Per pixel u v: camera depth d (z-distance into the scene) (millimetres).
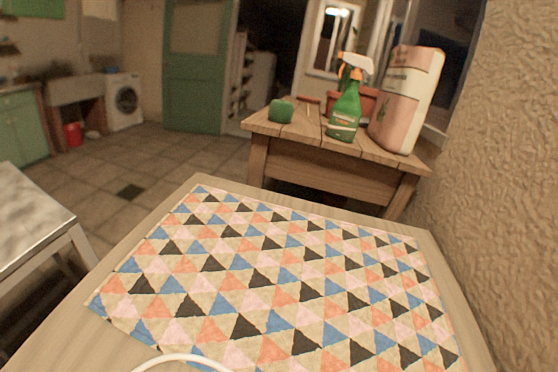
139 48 2563
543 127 173
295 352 184
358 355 183
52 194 1234
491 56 279
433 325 213
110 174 1654
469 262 282
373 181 542
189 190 418
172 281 233
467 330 203
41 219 255
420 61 388
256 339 191
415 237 396
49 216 267
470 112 351
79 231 300
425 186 497
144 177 1724
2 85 963
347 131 490
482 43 302
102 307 176
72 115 2156
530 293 149
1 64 1052
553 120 155
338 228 385
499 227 237
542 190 169
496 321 184
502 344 157
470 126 348
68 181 1423
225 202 399
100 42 2179
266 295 243
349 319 224
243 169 2179
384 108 533
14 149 1208
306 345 192
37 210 267
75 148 1949
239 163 2288
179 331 182
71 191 1328
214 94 2646
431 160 490
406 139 486
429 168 494
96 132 2213
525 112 207
